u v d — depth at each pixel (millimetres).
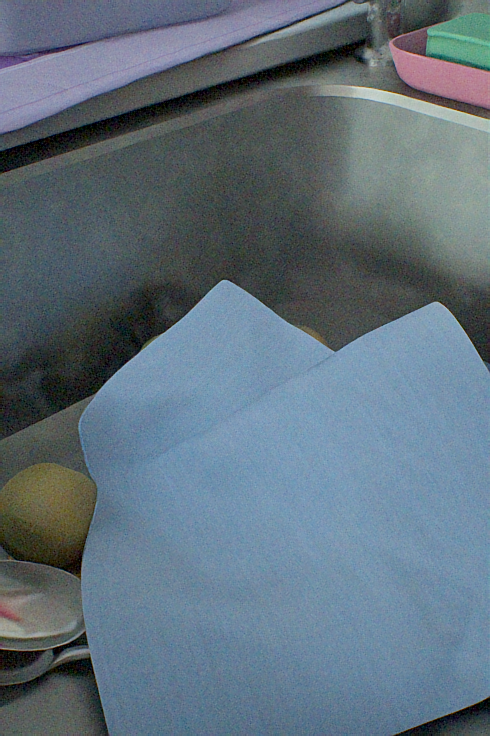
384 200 590
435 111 541
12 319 503
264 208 601
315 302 636
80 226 513
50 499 410
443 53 541
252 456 472
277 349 525
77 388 545
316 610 396
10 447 517
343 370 471
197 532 464
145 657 380
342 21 602
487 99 513
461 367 466
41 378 529
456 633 392
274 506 462
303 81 579
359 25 614
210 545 455
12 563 409
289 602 402
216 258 589
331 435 459
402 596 397
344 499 439
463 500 445
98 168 508
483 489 449
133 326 561
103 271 533
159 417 506
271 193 599
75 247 515
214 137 555
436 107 540
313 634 385
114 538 427
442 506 443
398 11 587
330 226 617
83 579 400
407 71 545
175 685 374
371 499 438
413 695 370
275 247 618
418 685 372
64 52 542
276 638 383
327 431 460
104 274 534
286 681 372
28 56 535
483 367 467
